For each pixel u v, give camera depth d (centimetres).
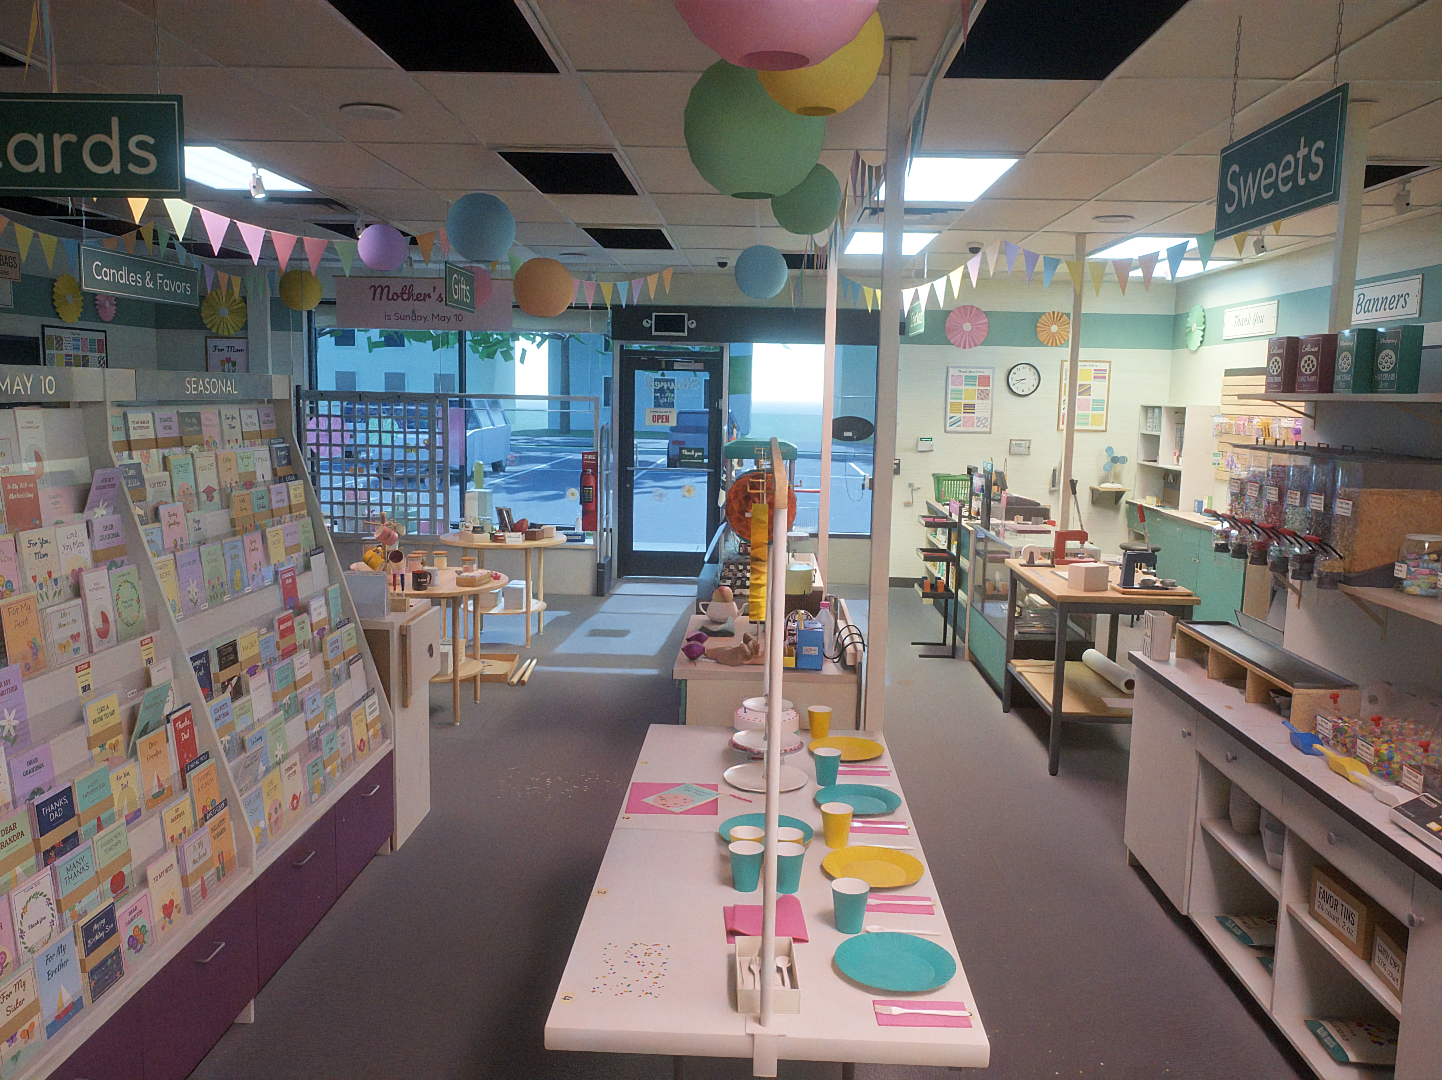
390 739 443.0
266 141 520.7
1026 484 1085.2
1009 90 409.4
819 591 582.2
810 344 1075.5
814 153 319.4
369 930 386.8
